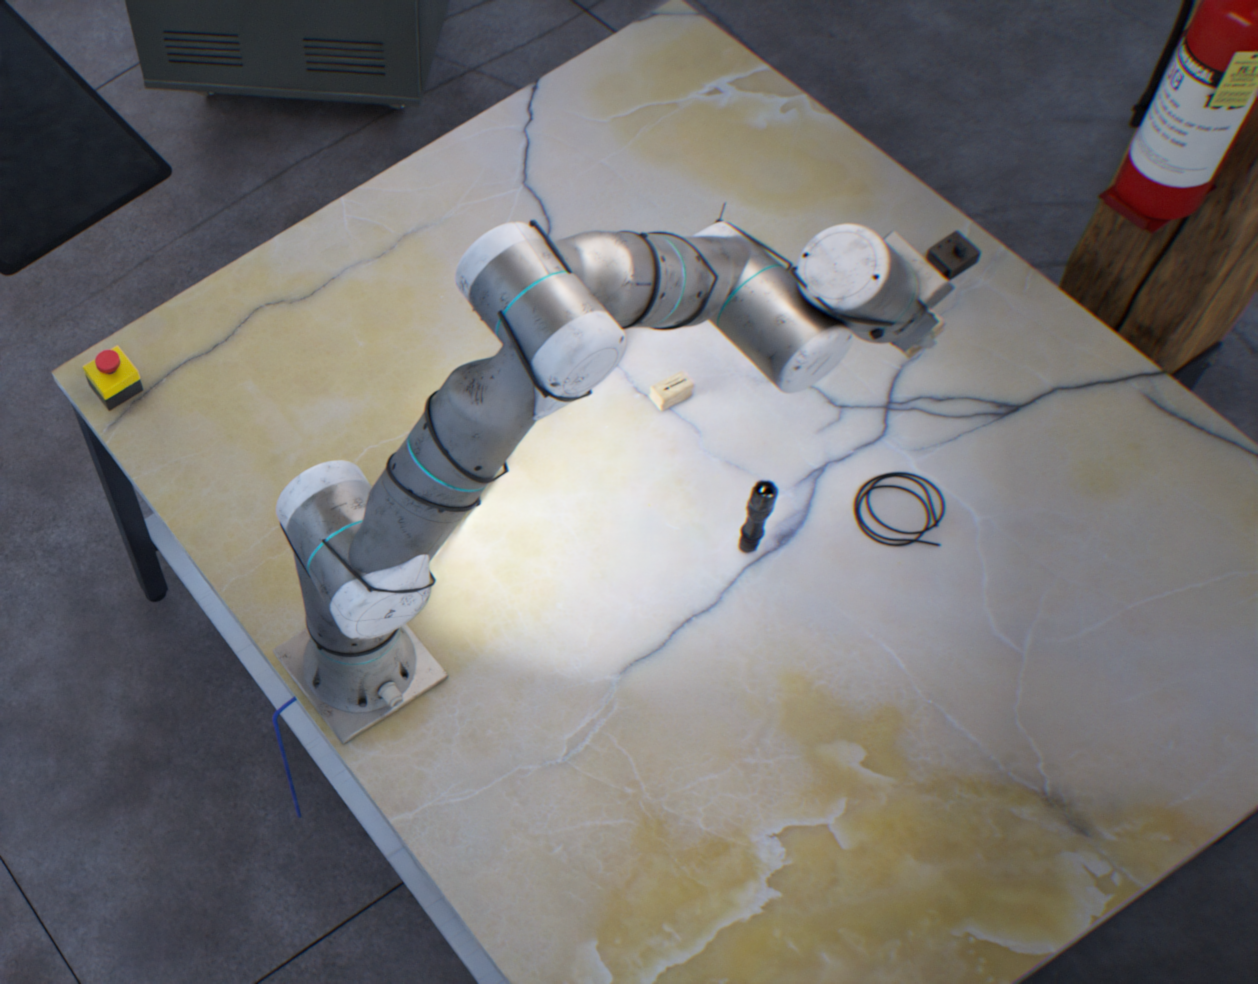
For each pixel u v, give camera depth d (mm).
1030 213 3204
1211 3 2036
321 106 3786
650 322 1700
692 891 1970
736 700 2075
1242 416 2889
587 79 2644
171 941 2884
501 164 2598
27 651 3245
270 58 3503
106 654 3201
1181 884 2531
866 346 2282
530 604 2209
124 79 3981
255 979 2815
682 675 2109
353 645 2035
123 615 3235
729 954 1924
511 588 2227
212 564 2356
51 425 3508
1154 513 2063
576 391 1590
